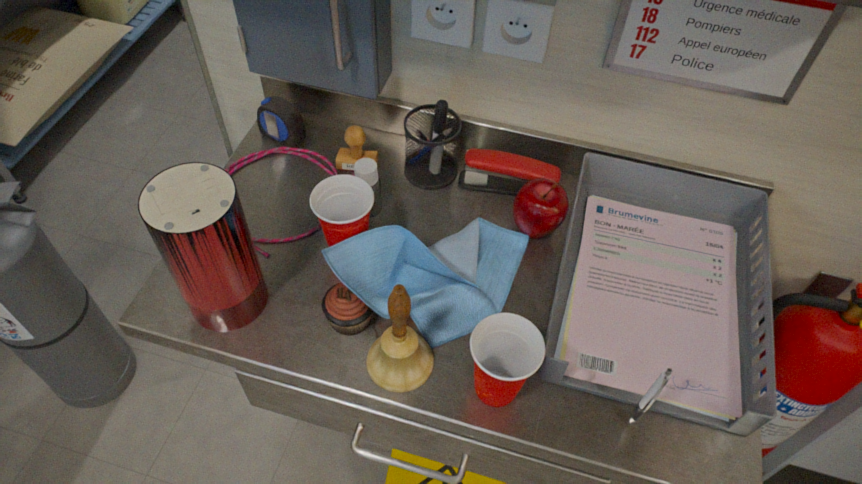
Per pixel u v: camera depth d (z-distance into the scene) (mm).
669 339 805
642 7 757
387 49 899
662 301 839
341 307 766
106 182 2169
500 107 946
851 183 873
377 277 809
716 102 837
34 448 1616
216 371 1759
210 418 1678
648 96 859
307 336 801
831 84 774
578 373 773
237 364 795
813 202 916
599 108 897
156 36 2671
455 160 938
